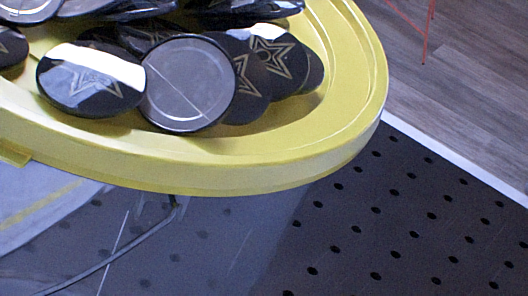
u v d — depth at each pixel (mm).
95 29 592
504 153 3218
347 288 1083
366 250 1142
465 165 1346
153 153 515
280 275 1067
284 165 546
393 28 3655
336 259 1115
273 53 608
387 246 1159
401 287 1111
